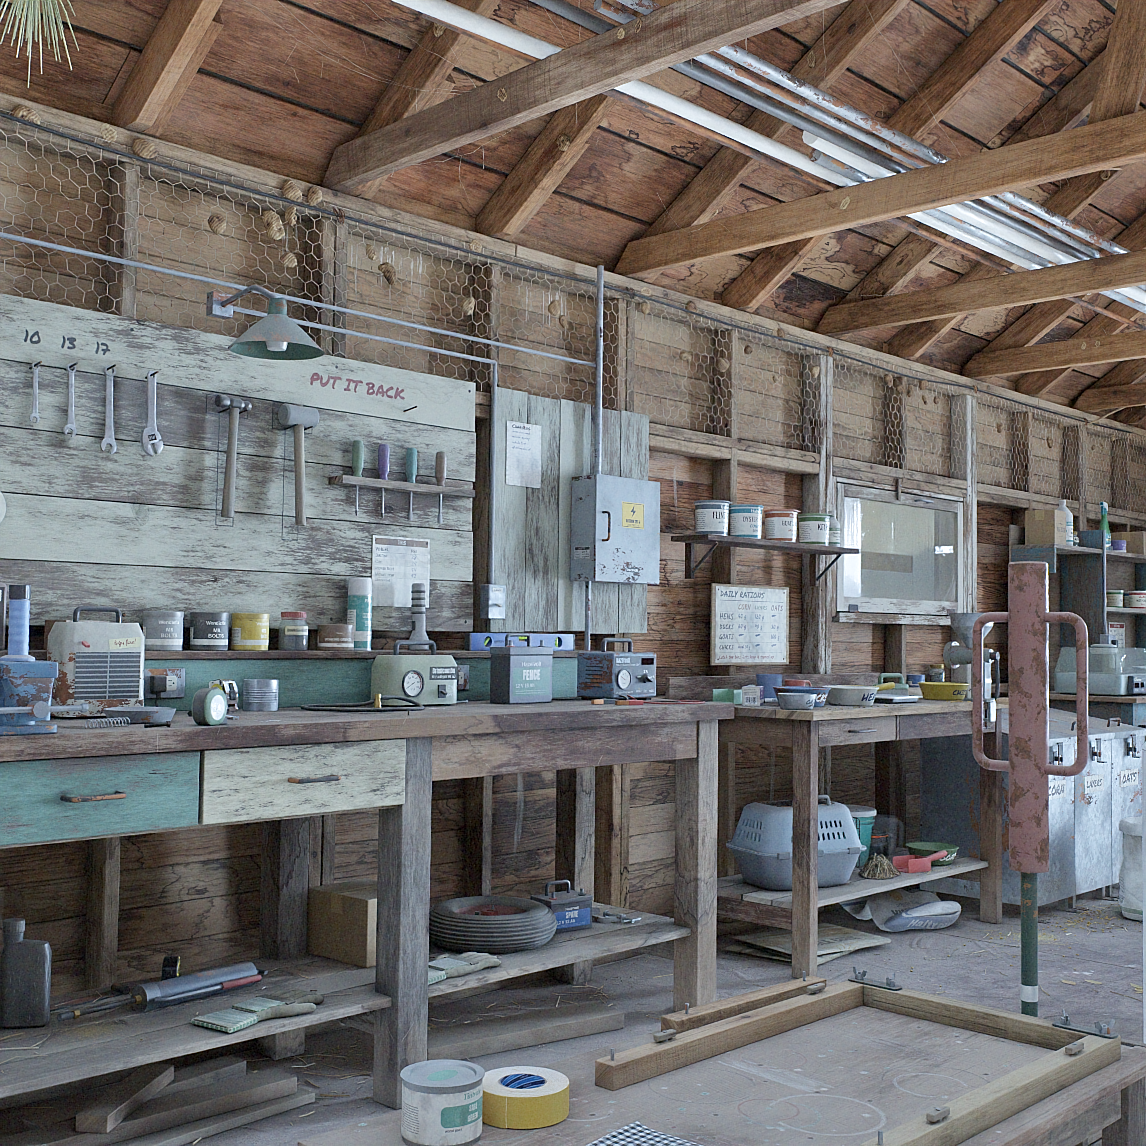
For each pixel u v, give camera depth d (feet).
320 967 11.108
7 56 10.325
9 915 10.390
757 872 15.040
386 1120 6.146
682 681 15.650
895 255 17.487
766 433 17.552
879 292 17.635
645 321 15.895
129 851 11.107
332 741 9.672
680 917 12.872
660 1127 6.104
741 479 17.149
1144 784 10.521
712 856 12.907
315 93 11.776
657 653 15.902
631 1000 13.274
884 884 15.465
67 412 10.441
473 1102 5.866
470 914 12.326
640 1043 7.353
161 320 11.424
